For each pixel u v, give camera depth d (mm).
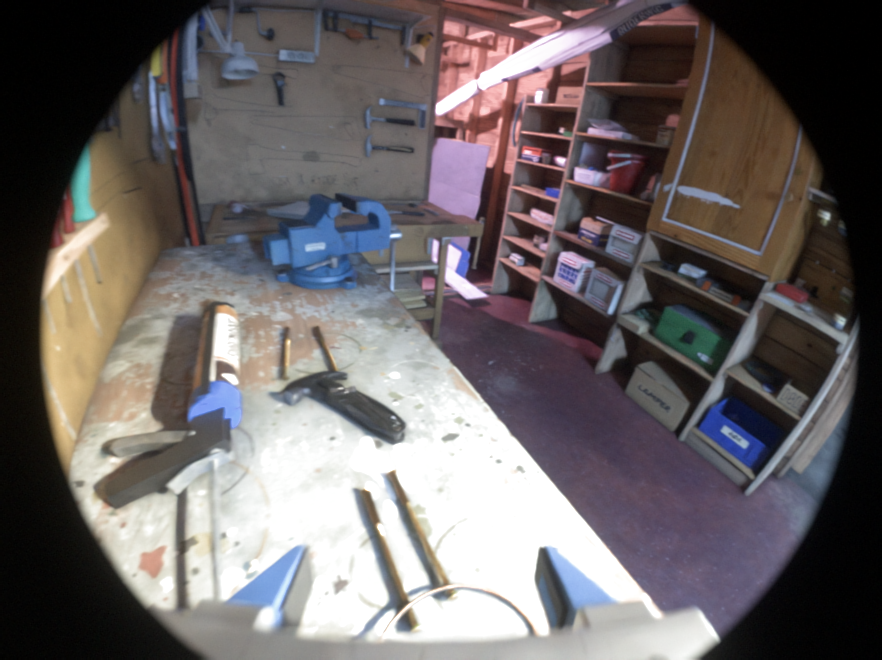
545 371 2258
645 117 1998
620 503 1457
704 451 1720
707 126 1430
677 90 1572
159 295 627
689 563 1225
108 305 487
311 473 351
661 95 1800
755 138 1261
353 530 306
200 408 348
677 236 1661
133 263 618
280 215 1765
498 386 2073
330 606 249
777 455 1379
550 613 100
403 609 244
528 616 254
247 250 870
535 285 3158
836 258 1271
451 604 261
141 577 232
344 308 659
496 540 312
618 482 1554
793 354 1519
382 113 2109
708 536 1328
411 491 348
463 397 479
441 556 295
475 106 3582
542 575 112
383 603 256
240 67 1387
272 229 1571
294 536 293
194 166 1789
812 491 1520
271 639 60
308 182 2121
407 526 315
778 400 1375
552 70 2550
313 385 443
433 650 61
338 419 420
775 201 1253
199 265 764
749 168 1316
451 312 2829
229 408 364
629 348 2331
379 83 2011
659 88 1634
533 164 2729
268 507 312
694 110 1455
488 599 267
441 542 306
